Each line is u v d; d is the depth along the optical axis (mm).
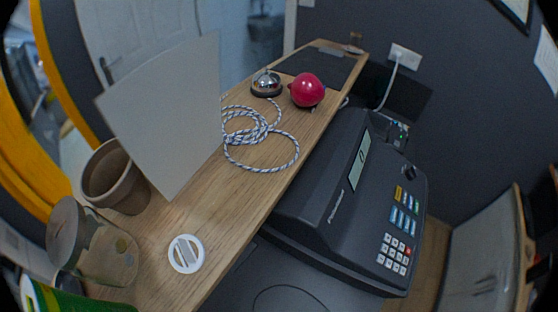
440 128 736
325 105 424
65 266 69
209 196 271
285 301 351
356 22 671
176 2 890
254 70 2425
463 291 510
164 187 223
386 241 300
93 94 806
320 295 359
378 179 383
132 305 143
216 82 223
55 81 469
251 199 271
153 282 177
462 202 858
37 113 981
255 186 285
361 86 853
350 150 343
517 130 355
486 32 281
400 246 297
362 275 300
